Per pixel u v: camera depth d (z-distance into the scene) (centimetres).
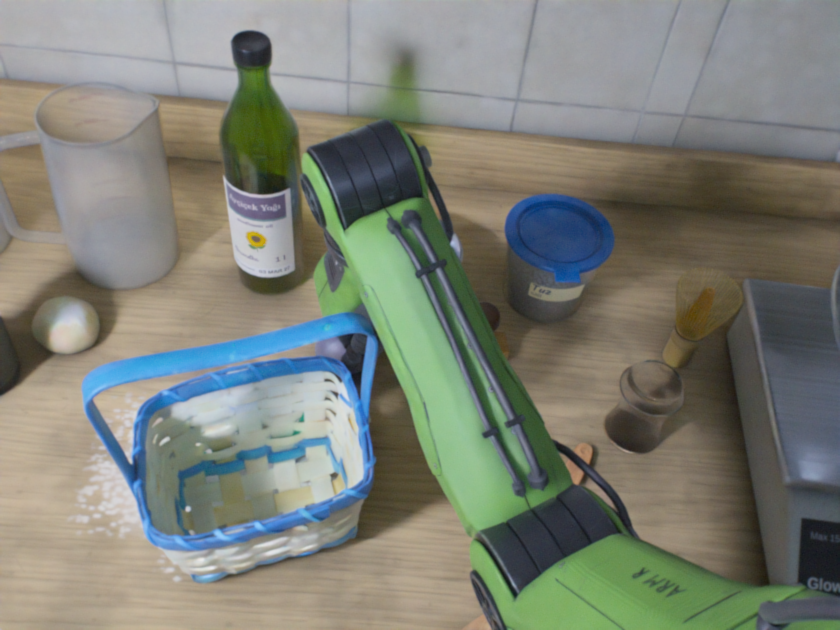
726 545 80.0
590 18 92.9
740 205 109.2
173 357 59.3
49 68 100.4
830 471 74.0
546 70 97.9
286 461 79.9
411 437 84.0
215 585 73.0
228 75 100.1
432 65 97.9
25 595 71.0
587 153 103.6
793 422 77.0
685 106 101.0
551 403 88.3
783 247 106.8
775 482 77.2
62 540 74.3
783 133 103.5
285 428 78.2
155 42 97.2
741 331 89.9
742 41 94.4
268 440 78.0
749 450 83.9
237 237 88.1
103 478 78.3
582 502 50.4
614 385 90.6
